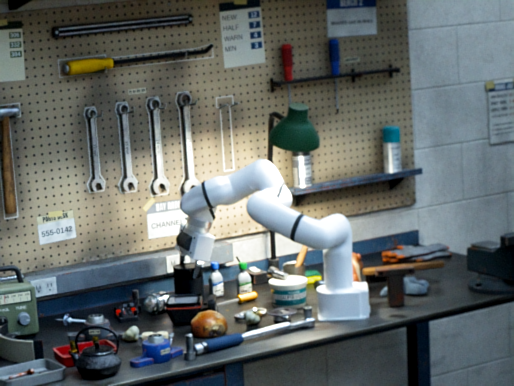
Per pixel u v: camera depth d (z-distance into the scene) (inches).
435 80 182.64
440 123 184.00
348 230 149.07
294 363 179.40
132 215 165.42
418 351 182.41
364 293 149.09
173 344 145.94
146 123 164.44
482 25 184.80
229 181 155.46
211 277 164.02
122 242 165.37
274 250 170.89
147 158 165.17
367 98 177.38
